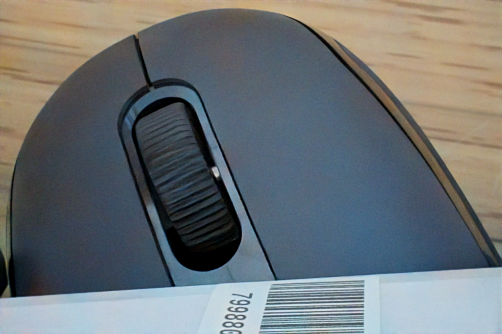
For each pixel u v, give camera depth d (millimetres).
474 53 158
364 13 161
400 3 160
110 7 166
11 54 167
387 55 159
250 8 163
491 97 156
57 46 166
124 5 166
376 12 161
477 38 158
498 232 153
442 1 160
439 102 157
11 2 168
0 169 164
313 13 162
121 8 166
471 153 155
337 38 161
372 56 160
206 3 164
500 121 156
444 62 158
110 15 166
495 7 159
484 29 158
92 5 166
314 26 161
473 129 156
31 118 164
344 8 161
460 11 159
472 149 155
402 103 158
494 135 155
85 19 166
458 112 157
